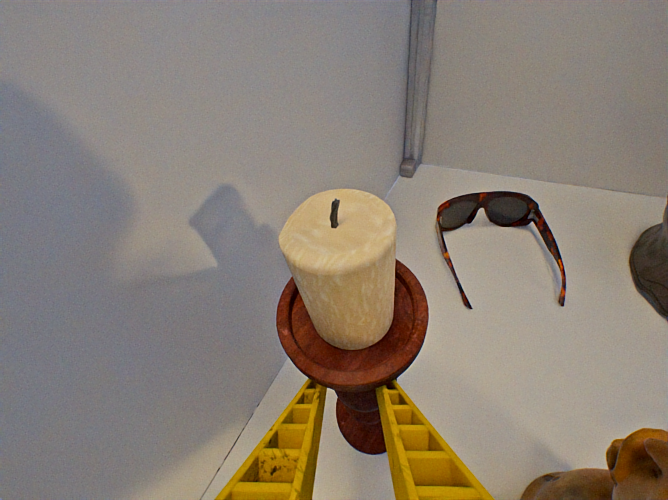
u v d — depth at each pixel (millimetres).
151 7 127
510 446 256
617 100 382
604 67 366
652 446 107
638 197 442
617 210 430
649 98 366
